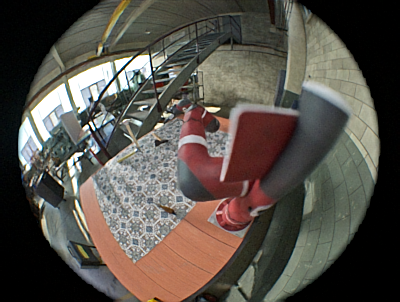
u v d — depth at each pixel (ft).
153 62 22.081
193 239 1.199
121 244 0.896
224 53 8.197
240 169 0.503
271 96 8.720
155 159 2.645
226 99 12.397
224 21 7.562
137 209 1.572
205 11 5.713
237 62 8.304
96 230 0.912
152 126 5.357
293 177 0.349
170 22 8.792
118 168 2.394
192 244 1.126
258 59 6.769
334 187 0.709
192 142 1.055
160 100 5.075
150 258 0.826
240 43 9.999
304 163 0.282
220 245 1.083
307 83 0.178
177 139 3.280
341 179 0.559
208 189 0.752
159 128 3.936
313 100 0.175
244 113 0.300
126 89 20.720
